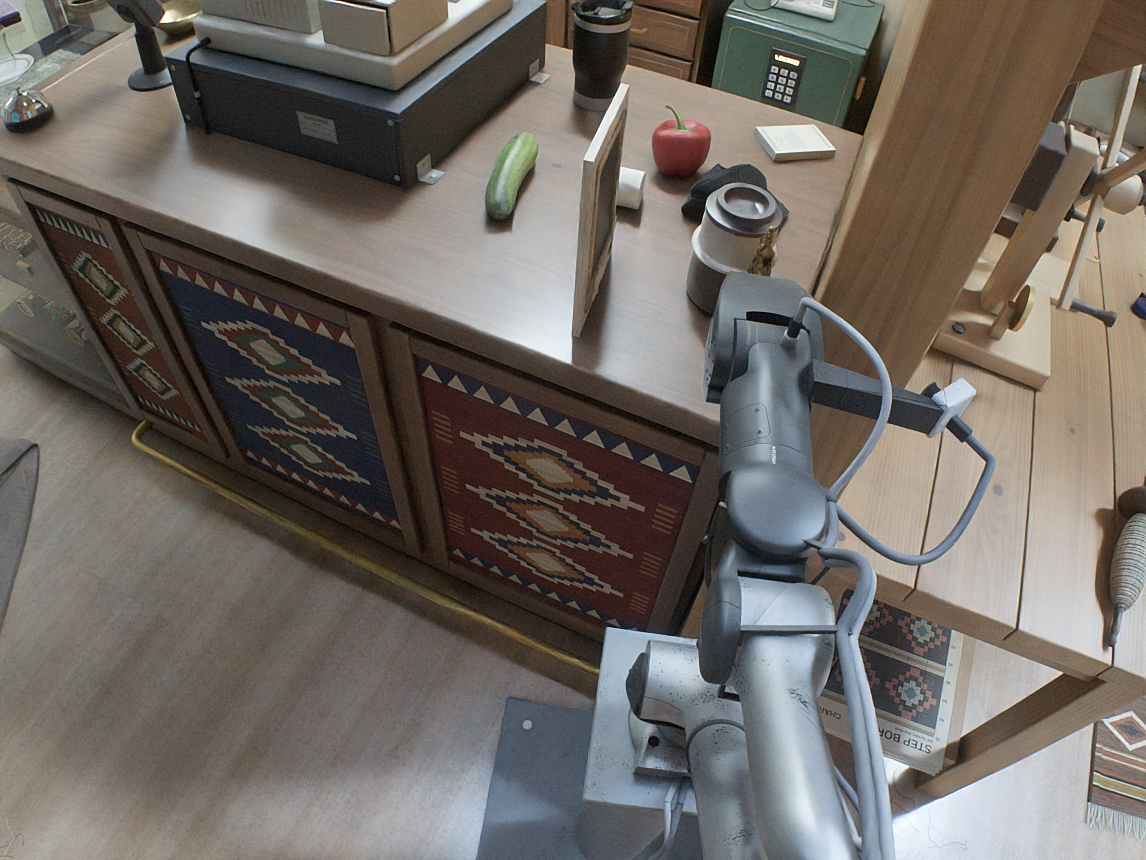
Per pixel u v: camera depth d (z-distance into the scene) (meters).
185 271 1.091
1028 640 0.846
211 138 1.043
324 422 1.253
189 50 0.950
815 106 2.199
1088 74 0.511
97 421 1.796
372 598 1.573
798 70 2.132
